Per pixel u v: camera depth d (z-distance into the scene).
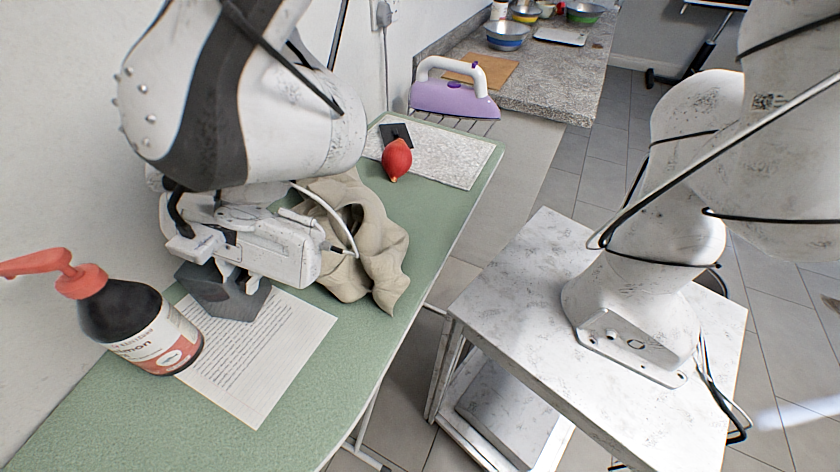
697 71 3.236
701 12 3.231
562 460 1.125
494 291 0.600
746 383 1.335
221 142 0.188
